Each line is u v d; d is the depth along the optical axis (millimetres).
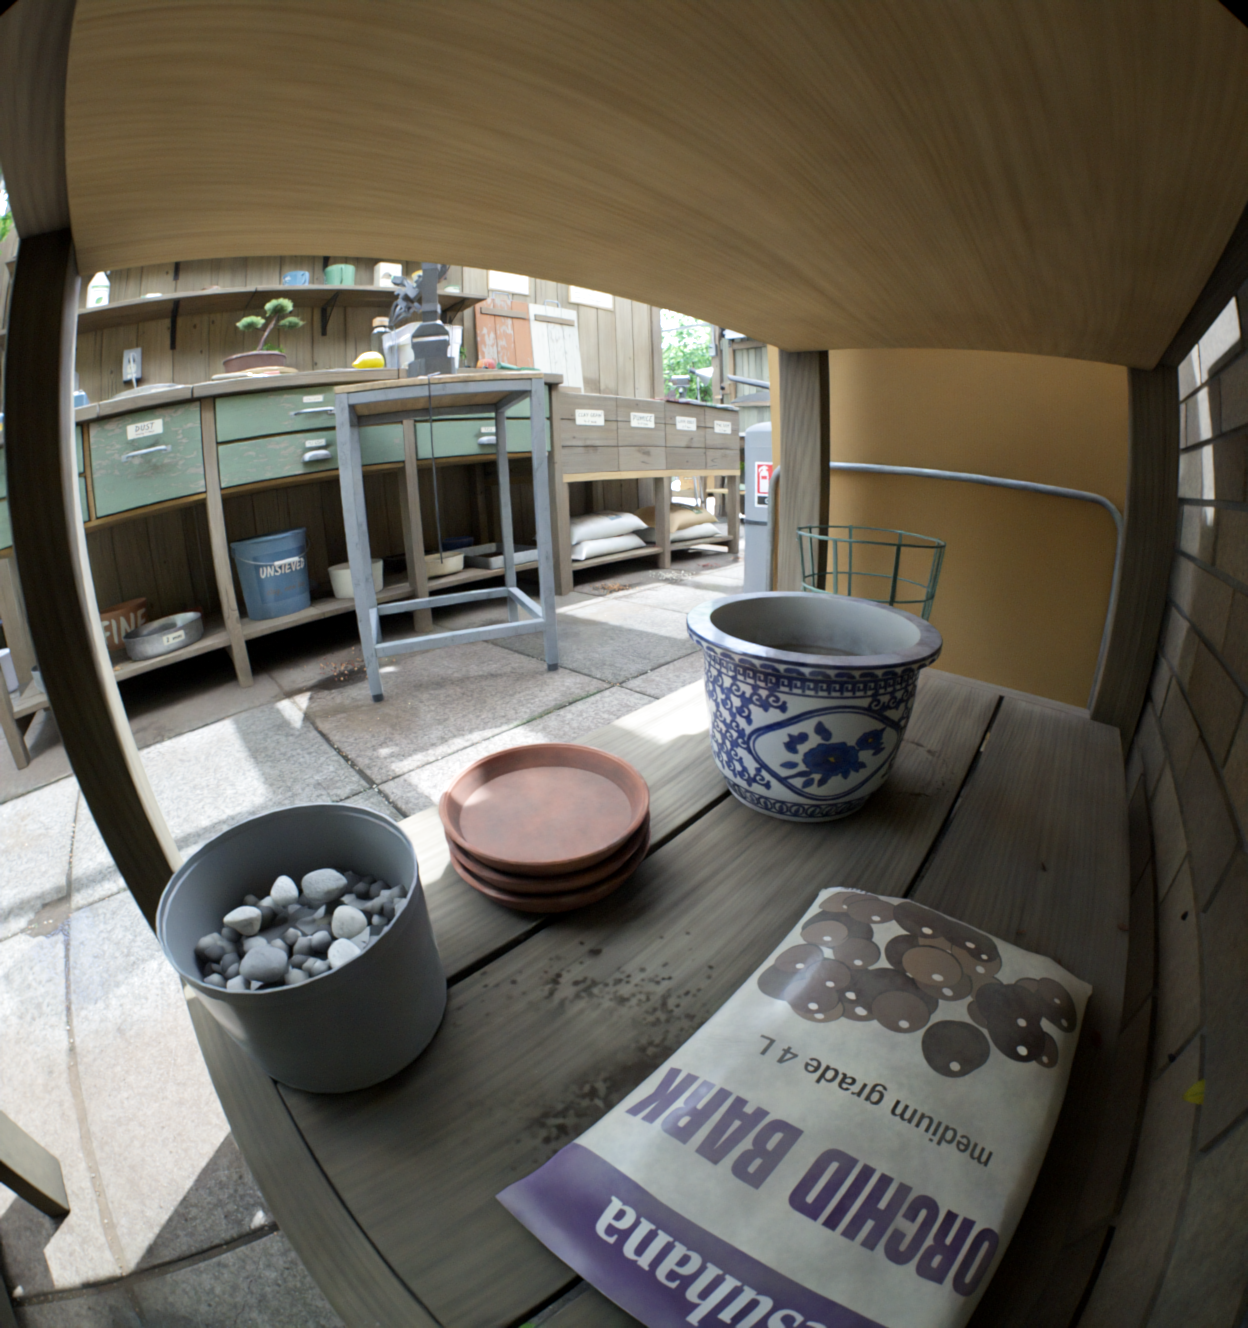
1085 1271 96
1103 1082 166
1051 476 618
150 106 70
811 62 113
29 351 136
